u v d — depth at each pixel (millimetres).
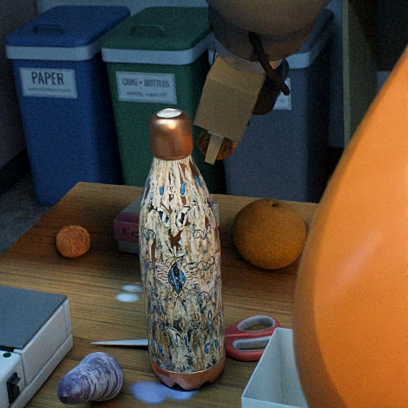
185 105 3317
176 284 972
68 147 3566
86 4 3912
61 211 1445
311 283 422
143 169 3470
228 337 1087
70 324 1097
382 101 440
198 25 3374
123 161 3498
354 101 3147
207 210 967
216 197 1435
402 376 378
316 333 410
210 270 978
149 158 3443
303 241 1209
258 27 884
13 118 3884
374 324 389
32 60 3494
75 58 3413
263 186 3301
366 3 3241
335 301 406
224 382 1027
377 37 3483
